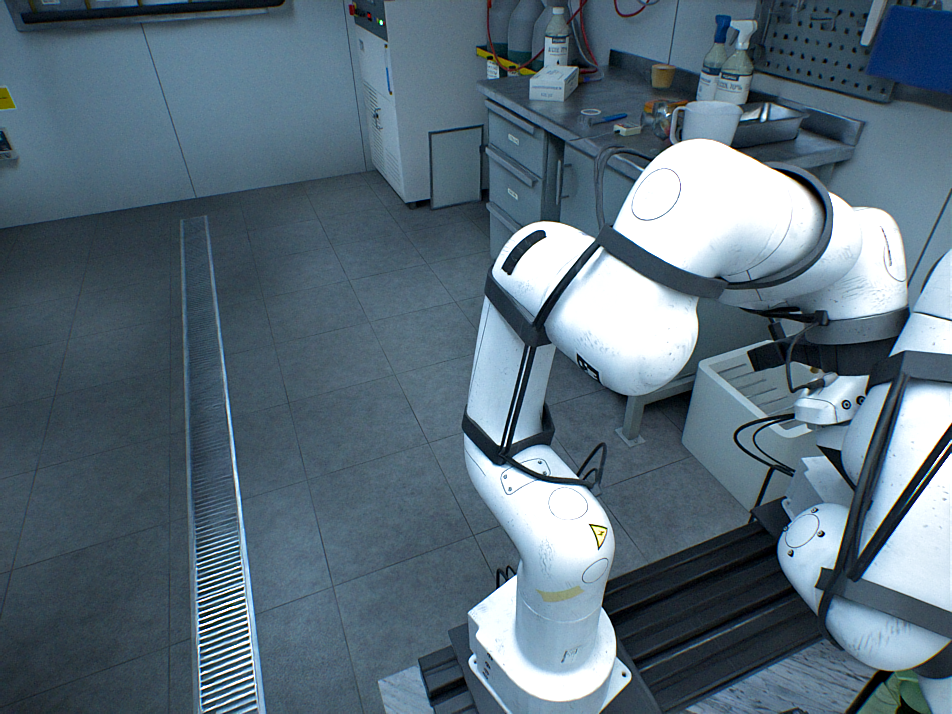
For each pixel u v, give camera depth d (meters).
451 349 2.409
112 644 1.455
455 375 2.273
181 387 2.248
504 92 2.125
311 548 1.664
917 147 1.453
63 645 1.455
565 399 2.149
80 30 3.113
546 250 0.422
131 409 2.152
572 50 2.535
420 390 2.206
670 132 1.488
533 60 2.581
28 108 3.205
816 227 0.388
